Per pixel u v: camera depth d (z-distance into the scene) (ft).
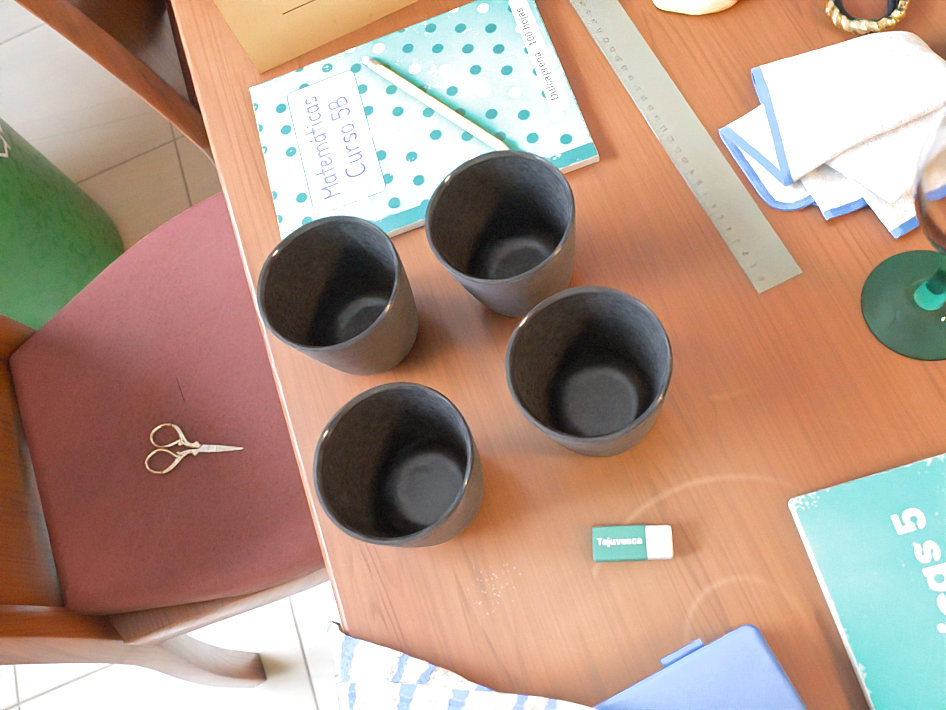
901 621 1.474
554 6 2.157
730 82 1.976
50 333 3.174
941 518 1.520
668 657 1.486
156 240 3.235
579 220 1.922
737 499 1.638
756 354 1.733
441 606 1.672
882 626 1.477
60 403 3.045
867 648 1.469
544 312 1.571
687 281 1.819
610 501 1.683
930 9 1.944
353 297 1.921
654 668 1.559
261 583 2.735
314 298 1.847
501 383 1.817
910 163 1.729
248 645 4.225
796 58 1.891
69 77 5.905
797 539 1.591
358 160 2.069
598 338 1.693
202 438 2.868
